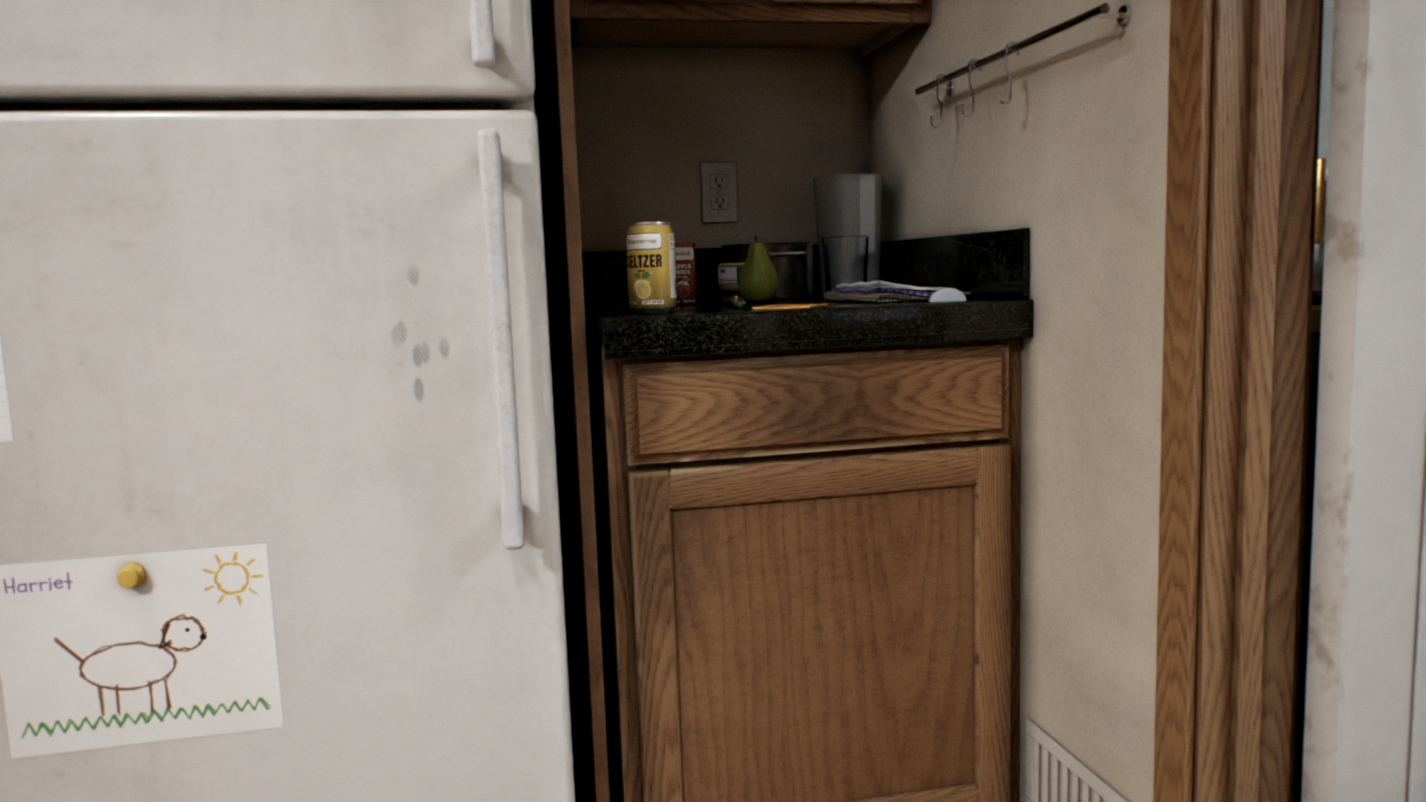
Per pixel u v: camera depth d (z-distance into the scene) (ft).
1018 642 5.031
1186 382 3.627
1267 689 3.771
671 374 4.441
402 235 3.690
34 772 3.648
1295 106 3.507
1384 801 3.738
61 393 3.520
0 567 3.544
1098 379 4.233
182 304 3.566
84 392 3.534
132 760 3.712
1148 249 3.856
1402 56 3.378
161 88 3.476
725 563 4.619
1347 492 3.535
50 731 3.641
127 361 3.551
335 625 3.805
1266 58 3.419
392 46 3.608
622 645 4.610
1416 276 3.497
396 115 3.642
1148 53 3.785
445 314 3.754
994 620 4.911
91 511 3.584
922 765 4.951
